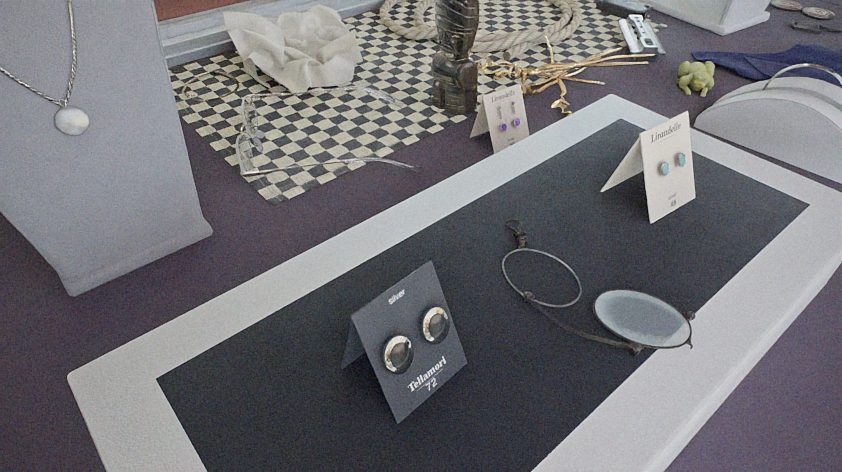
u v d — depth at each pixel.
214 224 0.430
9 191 0.328
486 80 0.614
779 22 0.746
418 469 0.216
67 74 0.332
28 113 0.323
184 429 0.229
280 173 0.480
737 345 0.263
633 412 0.236
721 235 0.321
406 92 0.592
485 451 0.222
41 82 0.325
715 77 0.625
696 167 0.372
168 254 0.403
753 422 0.309
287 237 0.420
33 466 0.288
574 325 0.270
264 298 0.283
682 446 0.286
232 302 0.280
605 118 0.421
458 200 0.344
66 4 0.335
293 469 0.216
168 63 0.637
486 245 0.313
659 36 0.711
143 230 0.385
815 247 0.315
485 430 0.229
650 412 0.236
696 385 0.247
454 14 0.491
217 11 0.740
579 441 0.226
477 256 0.306
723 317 0.276
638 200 0.345
